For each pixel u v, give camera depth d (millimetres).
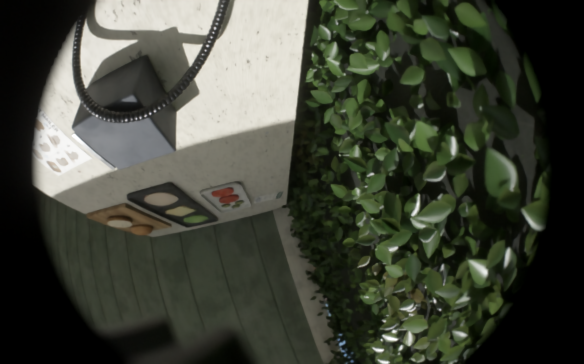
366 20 178
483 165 124
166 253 914
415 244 214
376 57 225
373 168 259
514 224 90
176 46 191
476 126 99
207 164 458
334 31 256
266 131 417
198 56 183
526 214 59
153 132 207
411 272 185
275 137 447
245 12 185
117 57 160
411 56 174
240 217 984
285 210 1045
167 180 460
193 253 933
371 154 277
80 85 115
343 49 302
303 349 751
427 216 156
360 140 337
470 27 82
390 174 269
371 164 258
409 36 147
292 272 916
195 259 921
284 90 326
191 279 873
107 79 162
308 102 364
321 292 809
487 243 121
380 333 349
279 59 266
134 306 742
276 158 537
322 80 407
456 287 132
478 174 131
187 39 190
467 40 101
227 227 1007
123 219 517
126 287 783
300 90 507
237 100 314
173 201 564
